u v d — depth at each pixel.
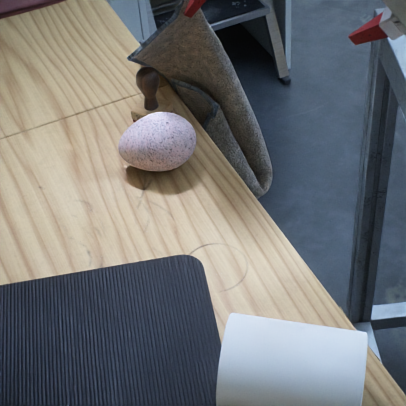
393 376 1.658
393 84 1.091
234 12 2.284
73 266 0.741
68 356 0.666
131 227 0.772
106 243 0.759
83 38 1.015
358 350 0.569
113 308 0.699
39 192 0.816
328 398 0.562
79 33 1.024
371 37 0.580
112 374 0.650
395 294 1.809
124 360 0.659
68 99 0.925
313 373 0.563
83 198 0.805
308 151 2.174
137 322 0.686
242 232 0.758
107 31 1.023
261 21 2.485
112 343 0.672
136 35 2.140
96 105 0.914
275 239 0.749
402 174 2.086
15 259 0.752
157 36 0.829
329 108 2.300
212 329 0.676
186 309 0.693
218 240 0.753
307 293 0.701
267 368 0.568
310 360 0.566
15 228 0.781
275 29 2.353
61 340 0.678
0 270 0.743
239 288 0.710
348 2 2.698
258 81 2.415
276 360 0.568
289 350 0.571
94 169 0.836
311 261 1.894
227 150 0.917
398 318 1.596
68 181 0.825
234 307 0.695
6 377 0.655
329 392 0.561
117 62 0.972
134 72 0.955
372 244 1.436
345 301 1.804
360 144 2.180
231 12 2.285
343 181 2.081
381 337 1.729
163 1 2.582
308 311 0.687
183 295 0.704
